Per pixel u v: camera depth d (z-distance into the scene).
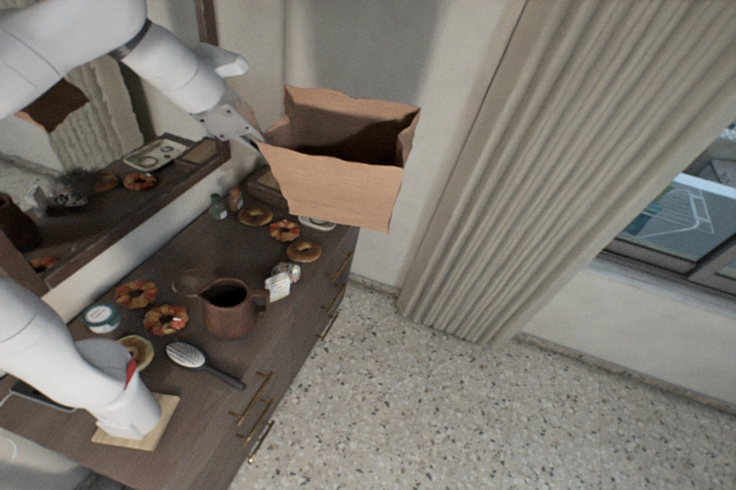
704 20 0.901
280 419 1.704
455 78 1.305
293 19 1.340
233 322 0.957
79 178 0.853
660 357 1.932
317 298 1.481
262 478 1.539
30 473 1.134
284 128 0.768
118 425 0.761
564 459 1.758
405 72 1.344
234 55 0.550
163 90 0.523
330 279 1.559
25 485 1.136
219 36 1.090
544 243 1.492
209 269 1.196
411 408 1.822
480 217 1.526
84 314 0.981
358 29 1.294
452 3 1.155
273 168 0.802
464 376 1.977
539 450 1.770
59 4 0.369
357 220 0.999
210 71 0.541
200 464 1.002
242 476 1.534
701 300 1.612
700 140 1.091
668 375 2.007
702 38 0.931
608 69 1.028
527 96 1.150
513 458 1.729
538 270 1.626
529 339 2.148
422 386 1.906
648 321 1.790
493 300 1.830
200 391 0.937
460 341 2.120
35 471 1.150
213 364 0.988
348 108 0.799
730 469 1.836
